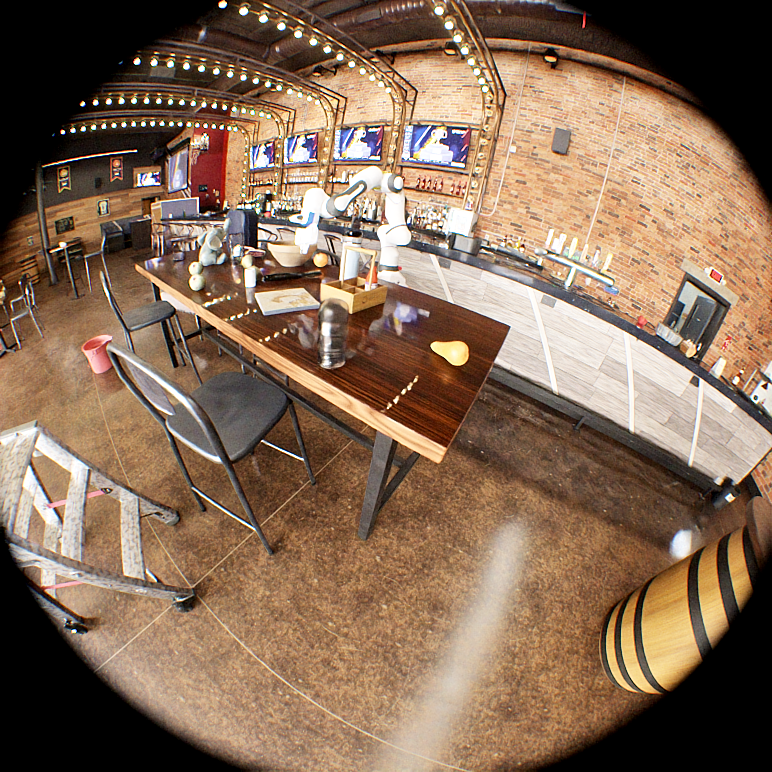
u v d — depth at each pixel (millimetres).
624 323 1444
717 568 341
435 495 1369
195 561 810
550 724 377
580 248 3588
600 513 1330
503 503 1369
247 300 873
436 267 2279
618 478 1601
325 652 663
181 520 934
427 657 691
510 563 1066
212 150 6198
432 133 3534
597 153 2598
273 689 490
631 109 1789
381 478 760
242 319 745
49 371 1294
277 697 468
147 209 8298
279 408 846
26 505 291
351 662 646
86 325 2035
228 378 918
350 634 742
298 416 1675
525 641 733
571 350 1958
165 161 6725
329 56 3359
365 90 3766
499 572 1026
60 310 2226
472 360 764
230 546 923
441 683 598
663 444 1709
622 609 678
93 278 3543
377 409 523
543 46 1822
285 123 4872
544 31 1472
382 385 590
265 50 2082
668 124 1536
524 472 1581
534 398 2338
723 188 1455
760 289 1637
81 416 1131
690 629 287
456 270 2203
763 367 1705
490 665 655
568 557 1084
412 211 4867
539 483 1515
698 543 1019
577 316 1816
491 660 674
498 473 1552
